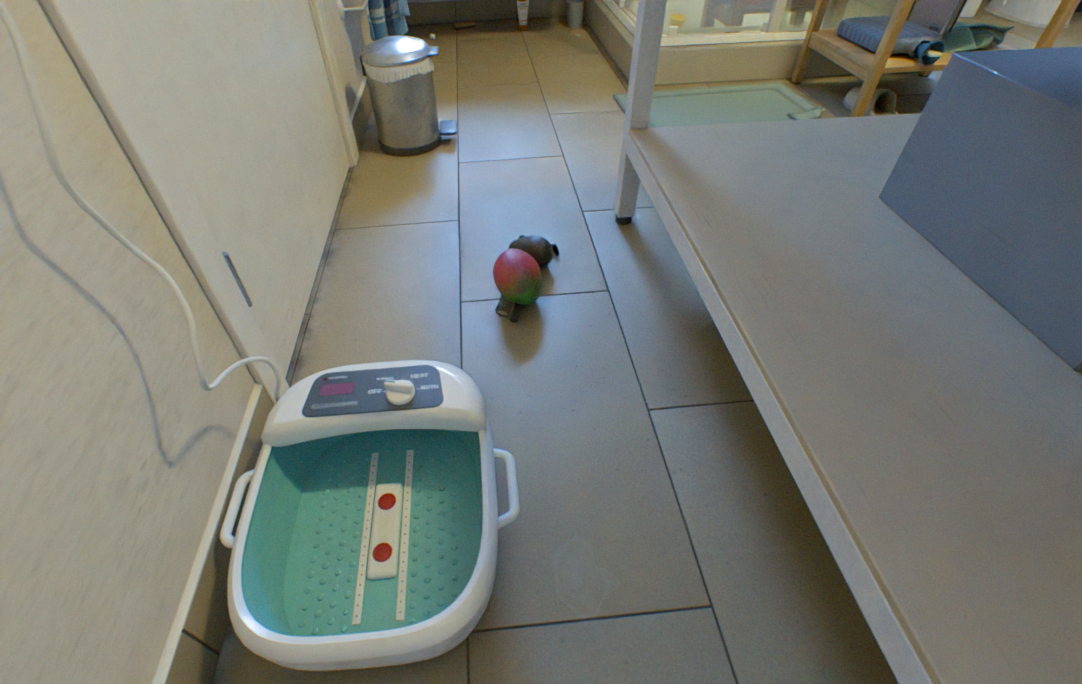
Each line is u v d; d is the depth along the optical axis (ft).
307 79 3.749
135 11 1.850
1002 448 1.687
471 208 4.270
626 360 3.037
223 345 2.275
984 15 7.919
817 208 2.743
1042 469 1.630
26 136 1.347
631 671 1.926
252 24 2.854
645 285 3.513
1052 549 1.453
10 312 1.264
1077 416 1.767
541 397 2.862
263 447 2.169
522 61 6.877
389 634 1.650
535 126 5.383
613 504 2.404
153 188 1.817
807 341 2.055
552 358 3.065
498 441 2.668
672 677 1.908
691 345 3.107
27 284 1.318
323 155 4.015
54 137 1.437
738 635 2.000
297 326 3.214
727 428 2.681
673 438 2.649
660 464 2.545
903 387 1.878
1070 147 1.863
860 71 5.023
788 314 2.169
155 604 1.700
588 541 2.284
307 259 3.486
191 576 1.898
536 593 2.135
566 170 4.687
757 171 3.042
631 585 2.146
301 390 2.271
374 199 4.423
